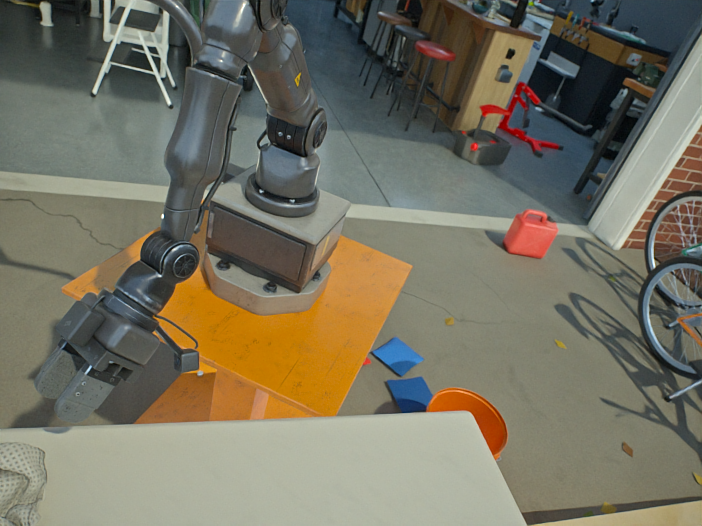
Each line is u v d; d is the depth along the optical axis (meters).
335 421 0.734
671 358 2.366
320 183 2.991
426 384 1.870
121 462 0.603
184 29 0.834
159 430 0.649
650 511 1.455
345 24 7.245
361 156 3.484
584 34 5.505
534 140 4.817
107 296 0.524
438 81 4.725
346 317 0.969
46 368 0.529
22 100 2.846
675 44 5.388
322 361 0.861
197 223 0.572
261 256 0.891
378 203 2.981
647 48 5.205
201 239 1.046
